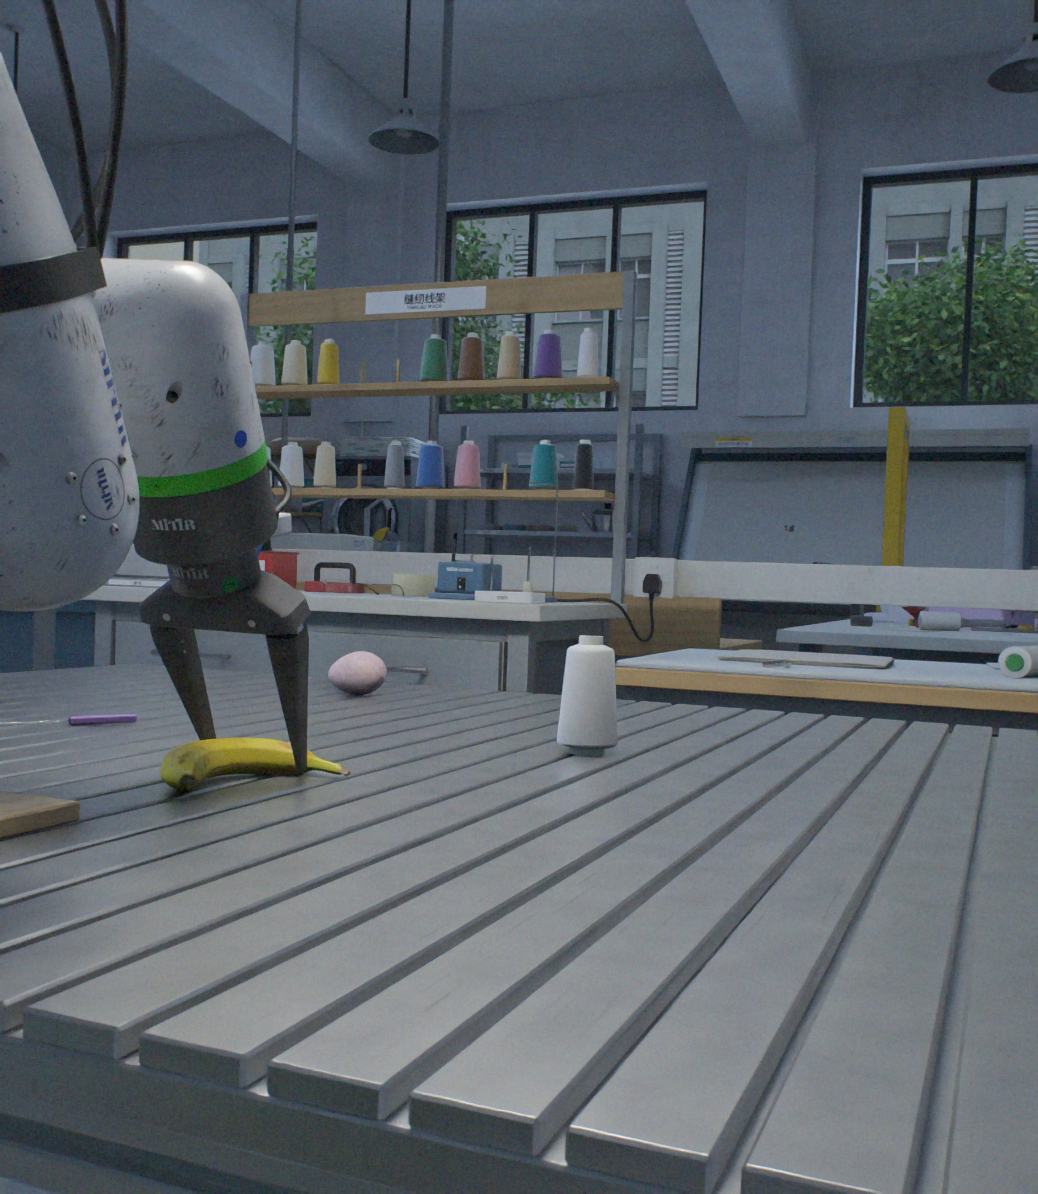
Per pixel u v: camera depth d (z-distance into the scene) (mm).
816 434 6502
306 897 592
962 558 6330
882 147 6976
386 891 609
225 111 8061
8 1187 1350
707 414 7355
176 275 744
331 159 7624
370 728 1268
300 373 2816
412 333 8054
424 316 2751
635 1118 359
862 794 962
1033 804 945
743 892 634
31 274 534
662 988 481
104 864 643
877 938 558
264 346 2846
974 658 4217
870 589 2452
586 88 7471
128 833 725
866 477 6751
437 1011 442
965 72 6813
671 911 592
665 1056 408
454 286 2723
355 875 640
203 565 832
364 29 6780
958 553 6352
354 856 683
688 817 838
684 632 2849
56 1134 450
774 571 2520
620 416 2584
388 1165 375
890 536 4606
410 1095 372
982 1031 443
